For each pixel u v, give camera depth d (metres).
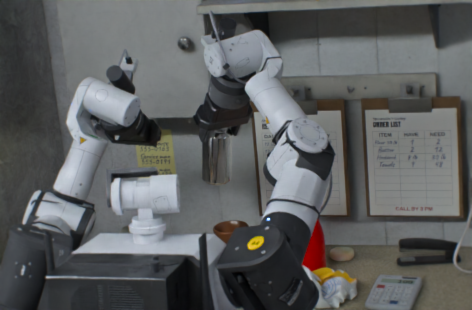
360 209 2.624
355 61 2.510
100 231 2.825
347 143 2.579
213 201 2.716
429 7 2.228
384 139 2.511
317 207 1.840
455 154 2.480
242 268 1.702
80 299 1.642
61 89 2.722
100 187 2.783
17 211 2.511
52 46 2.691
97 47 2.496
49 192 2.117
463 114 2.486
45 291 1.828
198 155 2.686
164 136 2.689
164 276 1.609
